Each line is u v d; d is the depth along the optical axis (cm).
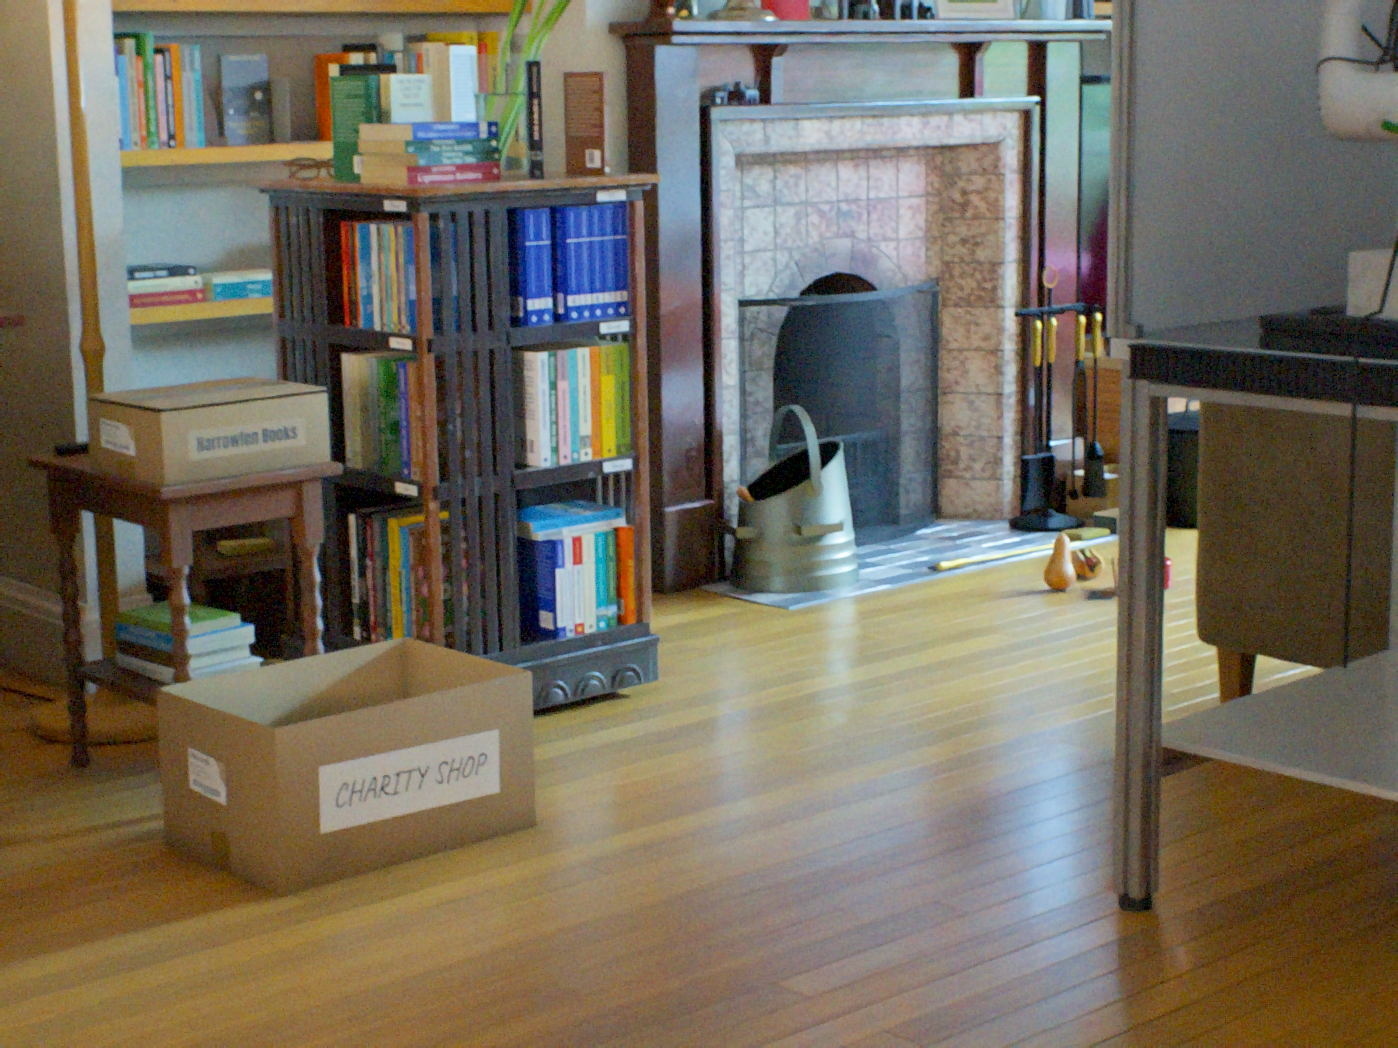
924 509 586.7
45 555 451.4
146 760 400.0
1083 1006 288.8
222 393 370.2
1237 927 314.3
